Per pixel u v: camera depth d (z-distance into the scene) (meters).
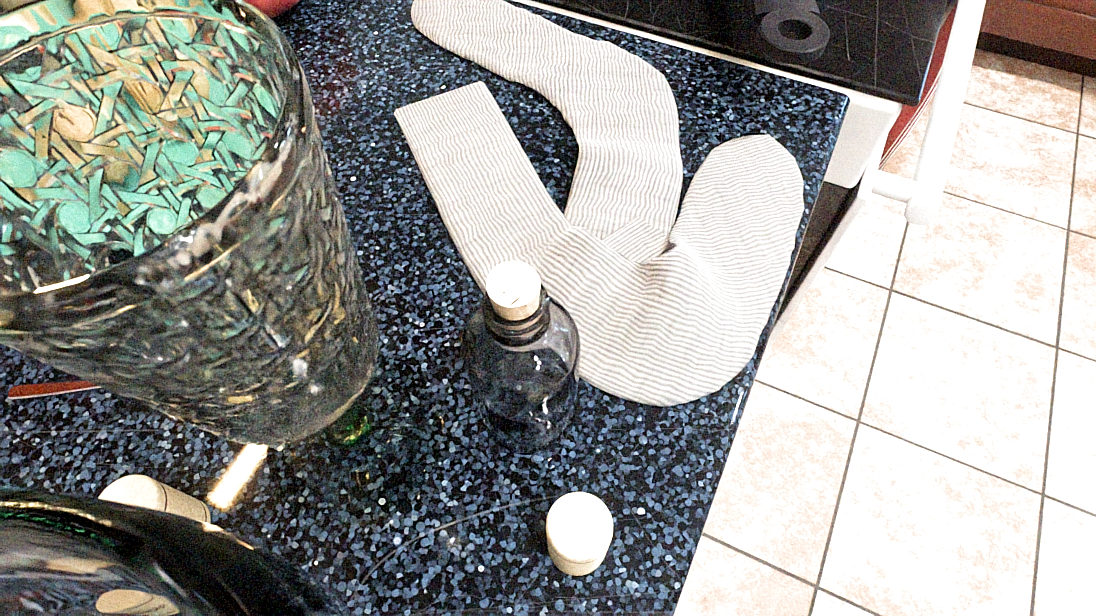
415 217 0.312
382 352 0.276
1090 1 1.441
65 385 0.268
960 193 1.467
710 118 0.341
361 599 0.227
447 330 0.280
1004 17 1.536
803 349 1.279
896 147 0.863
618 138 0.326
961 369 1.249
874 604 1.046
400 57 0.372
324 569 0.232
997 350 1.267
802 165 0.323
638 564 0.230
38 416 0.265
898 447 1.175
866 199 0.410
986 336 1.283
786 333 1.298
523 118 0.344
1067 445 1.169
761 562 1.084
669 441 0.253
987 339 1.280
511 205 0.310
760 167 0.316
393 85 0.360
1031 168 1.498
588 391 0.264
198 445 0.257
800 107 0.343
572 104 0.343
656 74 0.353
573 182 0.311
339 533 0.238
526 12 0.383
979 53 1.701
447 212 0.308
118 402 0.267
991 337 1.282
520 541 0.235
